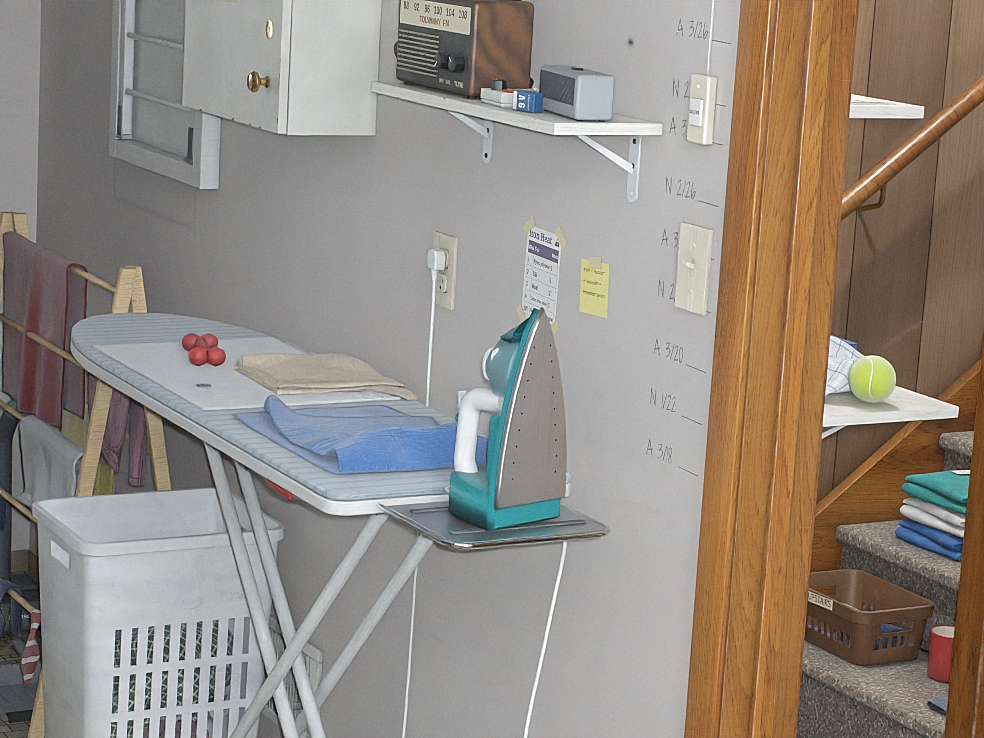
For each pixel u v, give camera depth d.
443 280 3.870
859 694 4.855
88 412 4.937
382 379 3.938
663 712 3.373
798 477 3.230
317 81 4.005
